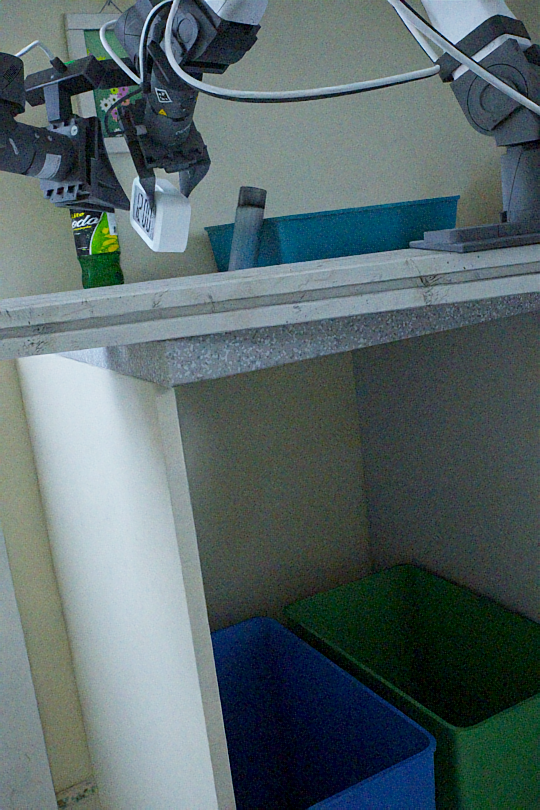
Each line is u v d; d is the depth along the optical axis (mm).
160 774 969
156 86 934
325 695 1155
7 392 1220
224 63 930
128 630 960
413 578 1406
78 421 961
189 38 878
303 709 1226
